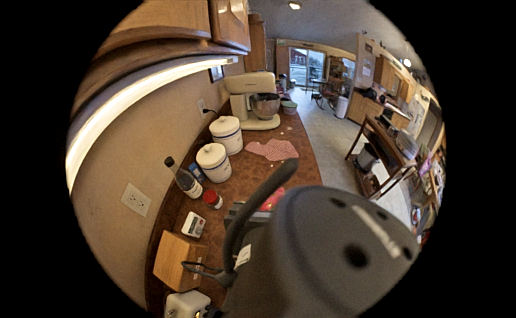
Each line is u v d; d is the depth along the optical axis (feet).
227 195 1.478
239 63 4.082
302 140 2.133
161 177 1.119
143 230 0.673
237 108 2.331
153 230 0.791
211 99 2.309
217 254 0.941
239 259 0.244
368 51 3.359
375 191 2.781
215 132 1.635
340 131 7.187
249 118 2.622
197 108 1.843
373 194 2.867
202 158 1.353
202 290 0.573
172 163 0.958
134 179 0.716
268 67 14.371
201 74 1.748
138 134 0.768
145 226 0.722
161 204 1.038
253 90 1.993
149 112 0.873
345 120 8.342
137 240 0.534
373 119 3.010
